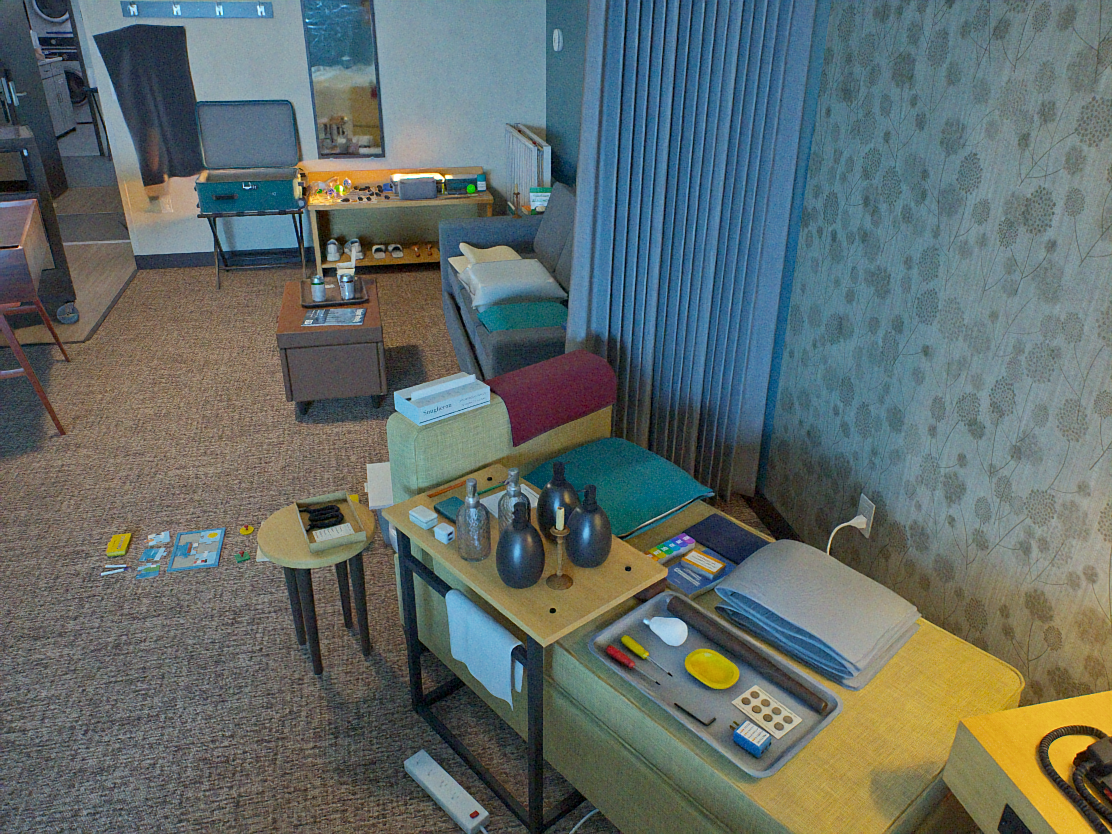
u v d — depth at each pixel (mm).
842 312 2552
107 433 3805
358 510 2458
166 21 5401
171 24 5415
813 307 2715
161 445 3710
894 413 2342
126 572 2903
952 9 1973
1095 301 1660
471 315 3939
